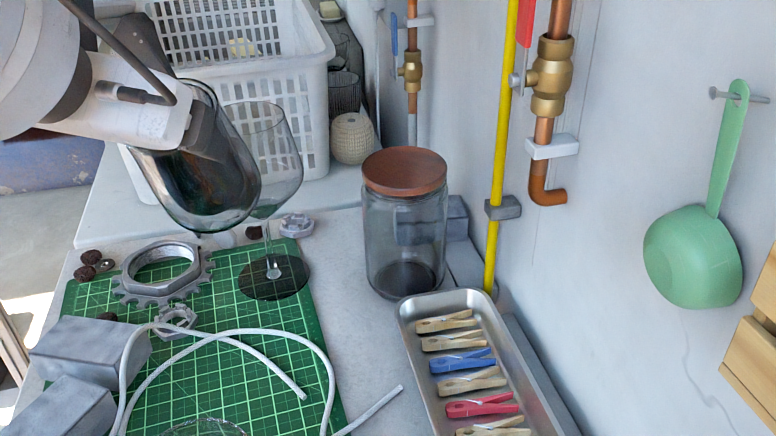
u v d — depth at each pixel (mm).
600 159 482
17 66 265
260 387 638
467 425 596
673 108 387
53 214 2463
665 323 430
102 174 1040
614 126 456
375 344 688
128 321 725
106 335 651
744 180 338
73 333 655
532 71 470
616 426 523
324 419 596
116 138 353
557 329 612
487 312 692
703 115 361
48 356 628
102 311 741
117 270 805
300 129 941
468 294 712
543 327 646
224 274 792
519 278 693
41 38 274
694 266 344
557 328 611
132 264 786
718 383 385
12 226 2401
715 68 347
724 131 323
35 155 2524
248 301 748
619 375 504
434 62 903
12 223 2418
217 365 665
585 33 476
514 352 628
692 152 375
